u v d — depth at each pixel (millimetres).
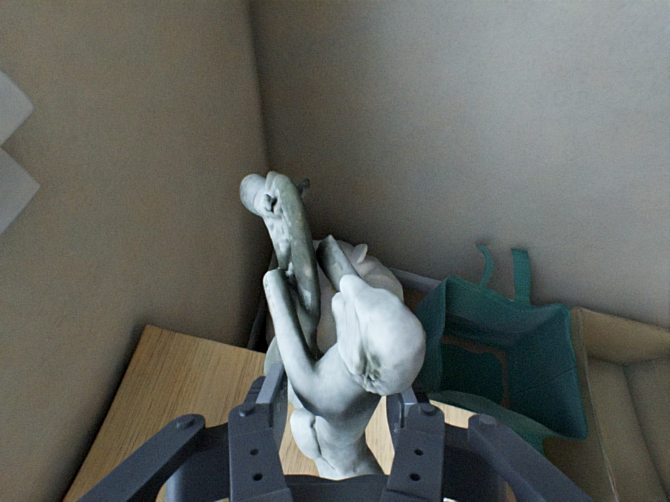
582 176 852
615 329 1148
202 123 595
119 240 437
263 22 734
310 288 167
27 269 332
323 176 1031
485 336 1280
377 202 1065
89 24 353
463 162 889
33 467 395
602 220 942
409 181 974
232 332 972
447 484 119
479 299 1073
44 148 327
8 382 344
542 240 1041
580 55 665
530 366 1179
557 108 742
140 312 509
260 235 1086
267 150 1002
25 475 390
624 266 1056
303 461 446
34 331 352
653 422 1220
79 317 398
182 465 114
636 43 648
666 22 629
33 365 360
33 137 317
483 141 833
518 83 718
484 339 1311
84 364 420
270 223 175
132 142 430
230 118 708
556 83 706
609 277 1104
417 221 1092
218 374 479
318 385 144
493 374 1275
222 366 483
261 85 846
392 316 106
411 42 700
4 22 296
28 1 308
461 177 926
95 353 434
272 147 989
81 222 376
